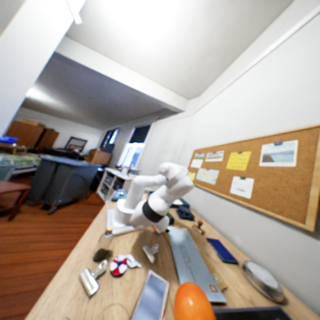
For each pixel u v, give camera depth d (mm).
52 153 3658
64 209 1178
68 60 1069
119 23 845
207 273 256
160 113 1982
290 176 335
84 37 1004
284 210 319
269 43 641
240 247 394
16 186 882
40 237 773
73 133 4240
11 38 440
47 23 531
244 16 680
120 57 1129
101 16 825
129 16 792
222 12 682
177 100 1492
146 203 276
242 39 790
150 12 749
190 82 1260
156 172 1500
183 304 160
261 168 419
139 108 2117
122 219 366
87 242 279
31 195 1093
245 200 428
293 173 331
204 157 799
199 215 641
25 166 1733
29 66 530
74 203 1352
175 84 1336
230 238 437
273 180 370
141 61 1125
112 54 1114
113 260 238
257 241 357
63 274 198
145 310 168
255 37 765
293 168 335
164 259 275
